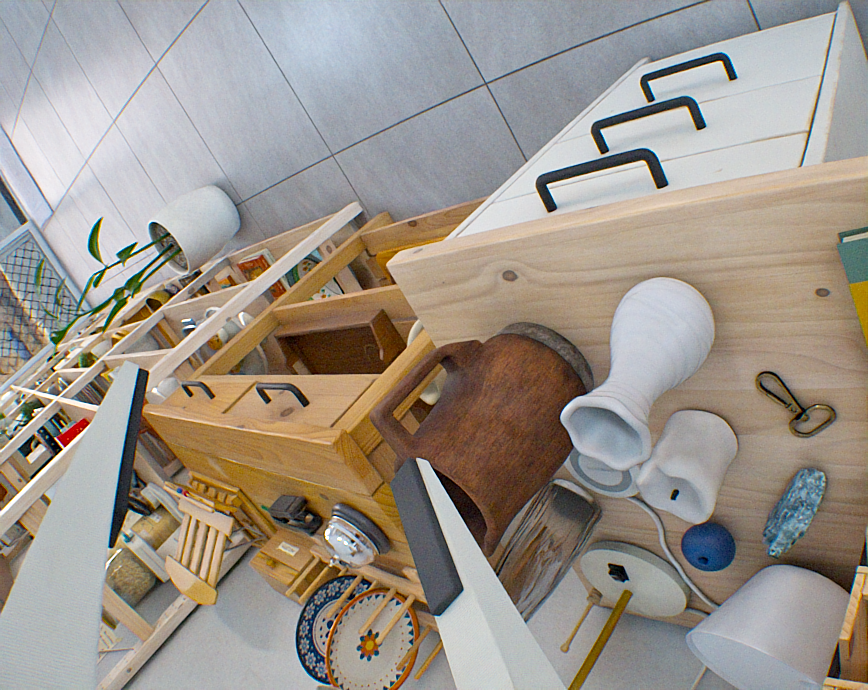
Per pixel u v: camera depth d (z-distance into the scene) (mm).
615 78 1118
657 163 494
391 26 1332
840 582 535
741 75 670
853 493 461
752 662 515
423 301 651
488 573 100
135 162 2503
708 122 585
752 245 392
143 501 1667
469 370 533
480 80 1301
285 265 1643
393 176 1658
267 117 1797
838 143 456
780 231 372
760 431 489
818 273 371
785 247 376
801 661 442
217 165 2129
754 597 525
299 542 1125
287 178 1941
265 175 1997
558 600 954
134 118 2271
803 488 463
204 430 1052
